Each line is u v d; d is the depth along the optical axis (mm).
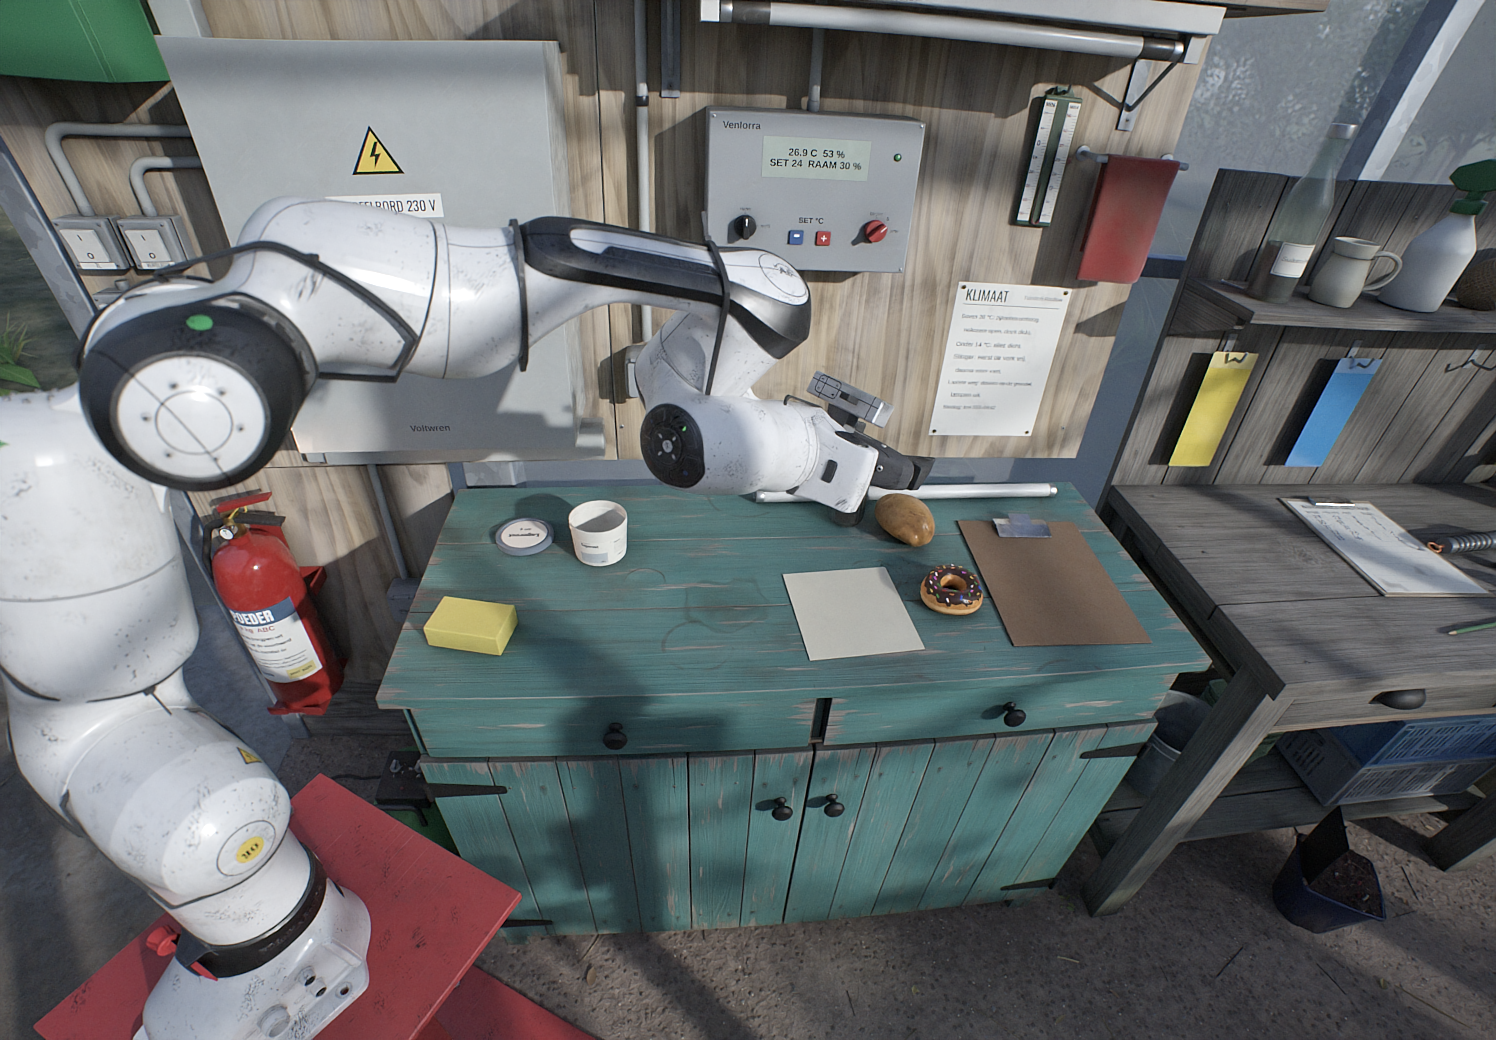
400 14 861
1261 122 14315
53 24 743
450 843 1421
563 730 981
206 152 799
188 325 344
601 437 1234
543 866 1205
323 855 790
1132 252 1085
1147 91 962
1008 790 1191
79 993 655
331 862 784
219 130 787
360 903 738
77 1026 633
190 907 529
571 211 1040
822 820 1184
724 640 1018
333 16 854
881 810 1184
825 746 1068
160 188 951
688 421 562
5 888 1457
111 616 406
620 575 1124
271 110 781
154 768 450
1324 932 1492
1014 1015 1363
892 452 715
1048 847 1346
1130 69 976
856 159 954
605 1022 1329
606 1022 1329
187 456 353
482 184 860
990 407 1312
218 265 1024
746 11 760
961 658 1006
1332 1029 1346
